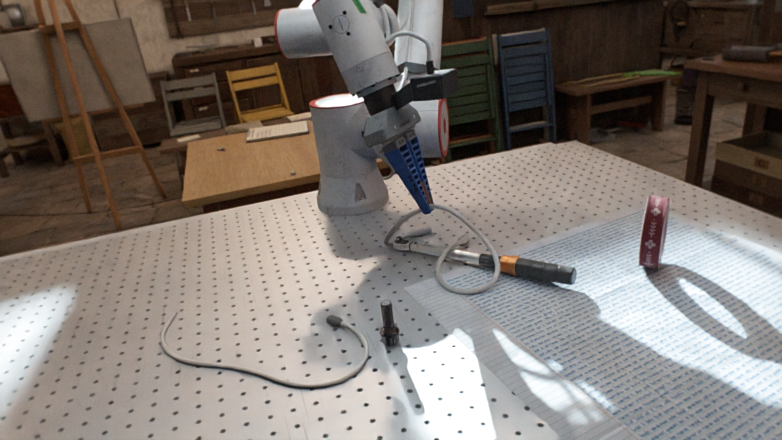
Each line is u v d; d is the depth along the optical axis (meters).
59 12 5.134
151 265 0.924
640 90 4.343
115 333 0.738
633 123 4.283
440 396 0.565
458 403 0.553
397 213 1.023
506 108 3.870
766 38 2.646
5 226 3.799
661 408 0.516
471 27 3.745
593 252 0.810
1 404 0.620
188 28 5.537
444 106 0.990
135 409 0.592
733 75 2.299
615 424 0.505
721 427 0.486
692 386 0.538
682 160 3.615
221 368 0.645
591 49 4.118
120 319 0.771
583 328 0.644
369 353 0.644
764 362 0.556
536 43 3.951
